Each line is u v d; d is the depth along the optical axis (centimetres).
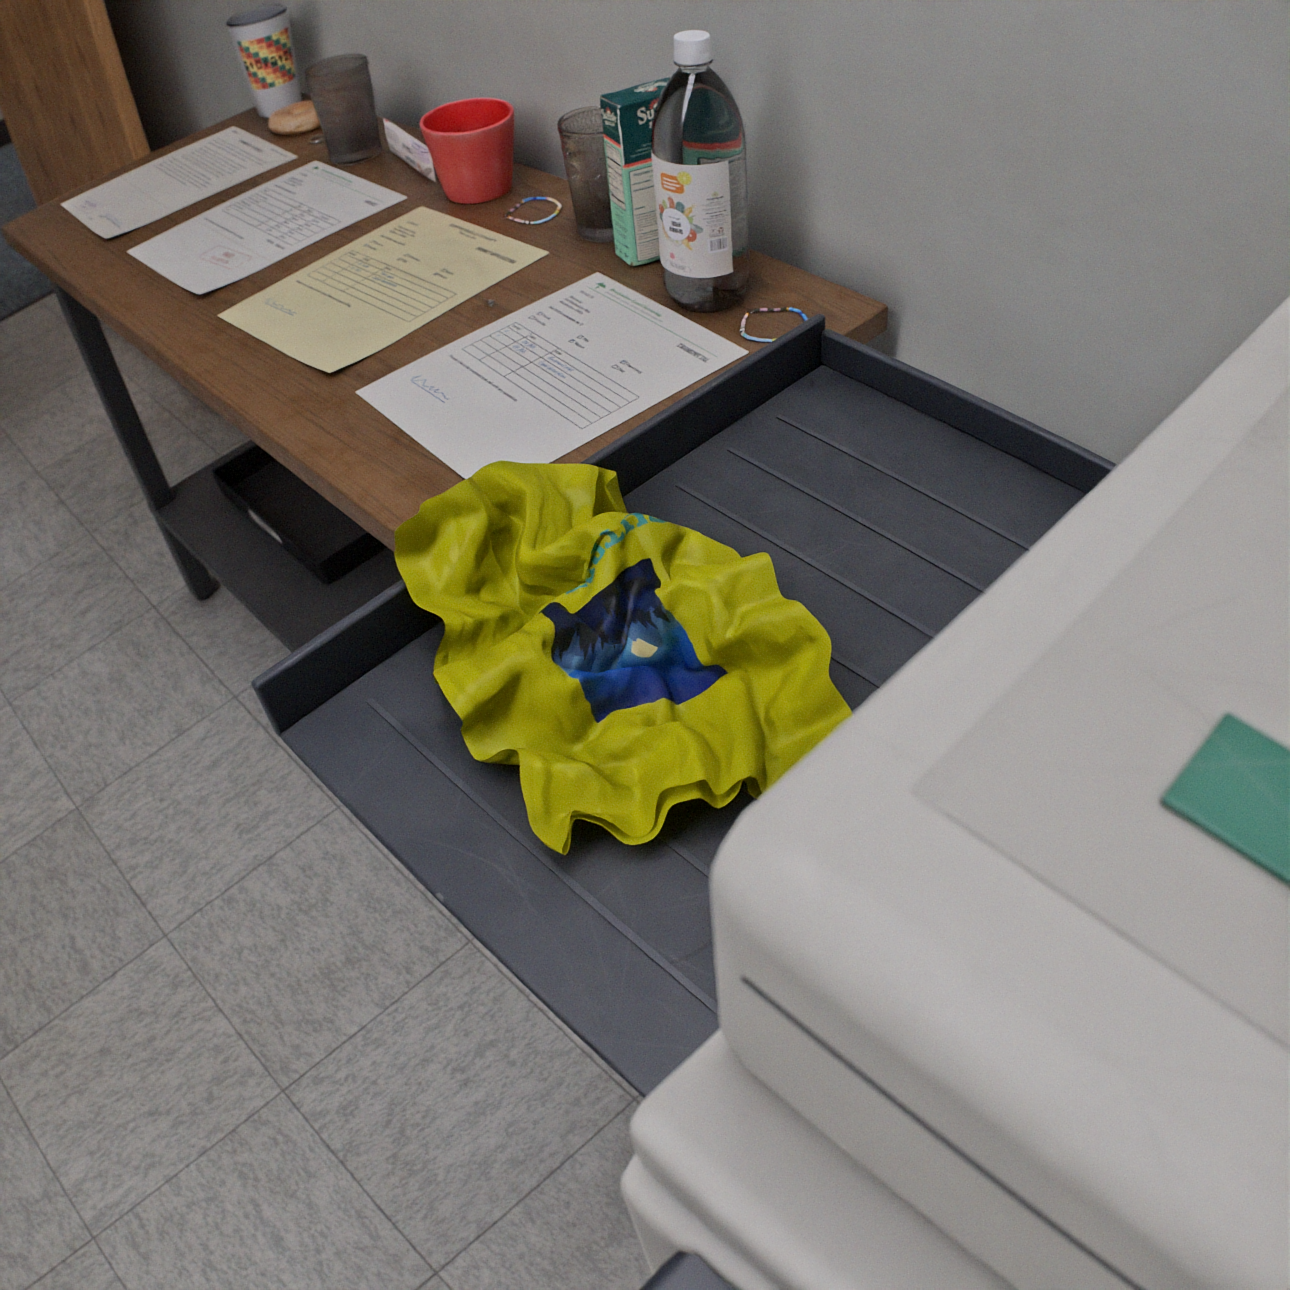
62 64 191.5
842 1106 24.3
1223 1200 16.6
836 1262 25.4
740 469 76.9
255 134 150.8
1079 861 21.1
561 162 131.3
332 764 62.6
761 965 22.9
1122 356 91.0
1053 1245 20.3
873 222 102.8
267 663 182.4
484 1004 139.3
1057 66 79.3
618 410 95.9
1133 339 89.2
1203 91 71.8
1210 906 20.1
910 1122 22.0
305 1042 136.9
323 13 148.7
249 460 178.6
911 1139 22.5
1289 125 68.4
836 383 82.8
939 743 23.4
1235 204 75.2
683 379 98.2
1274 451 28.9
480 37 127.7
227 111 189.9
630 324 105.0
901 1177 24.3
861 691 63.0
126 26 202.0
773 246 114.4
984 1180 20.9
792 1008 23.0
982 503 72.7
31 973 145.3
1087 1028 18.9
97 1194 123.4
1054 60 79.2
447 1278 115.9
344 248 121.7
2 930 150.3
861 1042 21.4
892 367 79.2
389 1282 115.8
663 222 99.6
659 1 104.6
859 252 106.3
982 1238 22.9
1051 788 22.3
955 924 20.6
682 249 100.1
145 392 242.9
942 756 23.2
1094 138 80.8
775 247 114.3
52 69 197.5
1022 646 25.0
